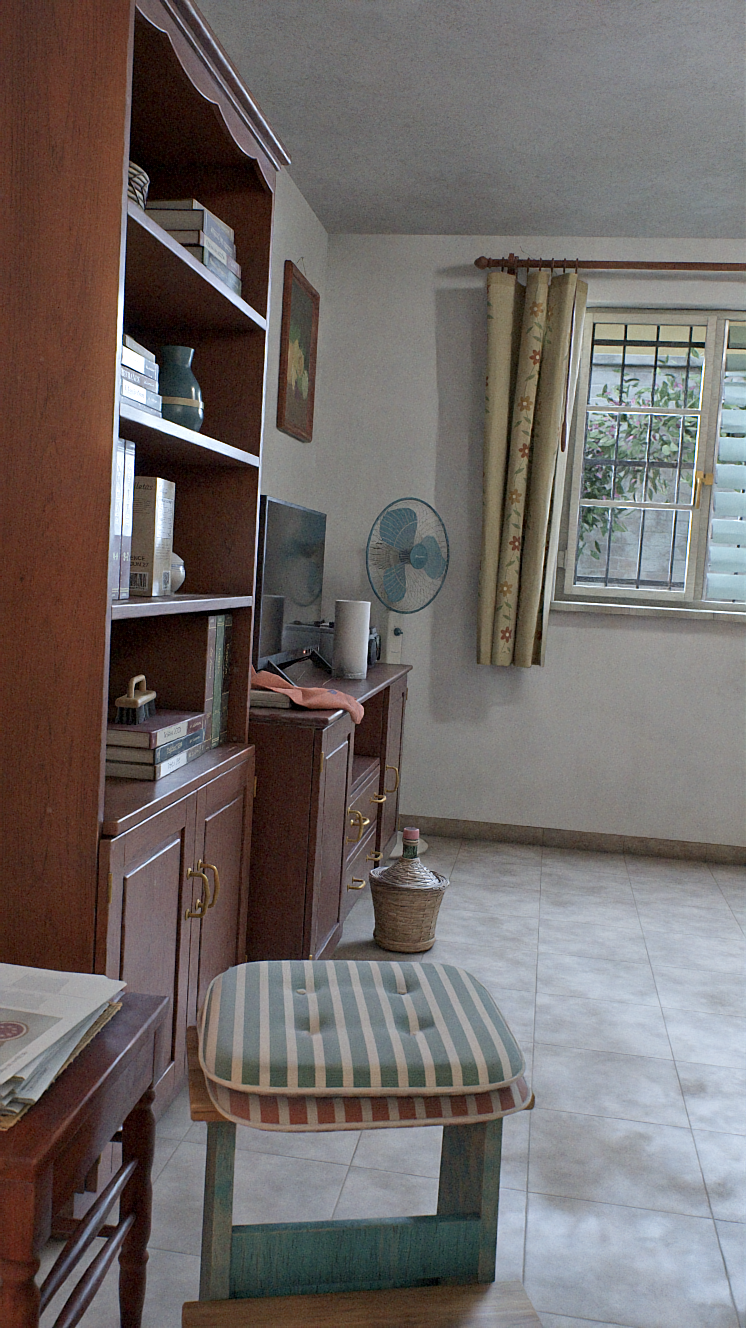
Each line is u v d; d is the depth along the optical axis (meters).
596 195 3.637
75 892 1.623
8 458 1.587
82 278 1.549
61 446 1.573
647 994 2.803
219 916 2.211
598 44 2.608
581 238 4.089
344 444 4.291
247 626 2.355
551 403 3.944
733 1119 2.173
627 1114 2.167
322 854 2.536
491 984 2.807
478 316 4.171
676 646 4.147
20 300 1.566
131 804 1.740
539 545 3.984
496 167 3.439
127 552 1.803
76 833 1.615
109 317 1.547
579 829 4.258
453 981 1.378
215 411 2.330
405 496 4.268
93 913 1.621
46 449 1.577
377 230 4.160
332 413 4.289
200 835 2.039
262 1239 1.204
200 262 1.869
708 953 3.143
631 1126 2.120
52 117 1.538
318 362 4.240
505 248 4.136
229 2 2.514
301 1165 1.914
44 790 1.618
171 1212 1.755
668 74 2.740
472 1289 1.238
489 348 3.973
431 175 3.544
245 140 2.065
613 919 3.404
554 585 4.204
